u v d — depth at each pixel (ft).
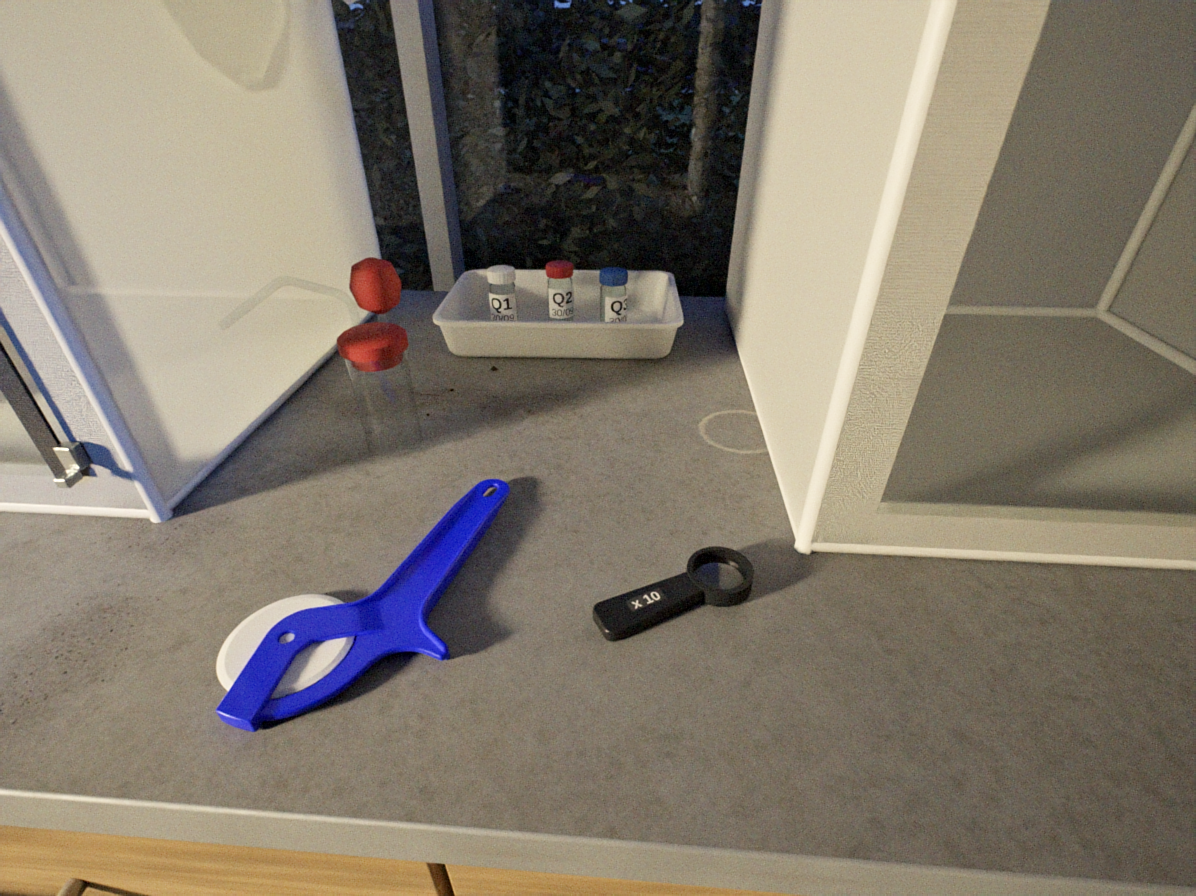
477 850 0.752
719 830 0.728
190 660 0.936
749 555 1.125
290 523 1.208
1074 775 0.781
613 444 1.445
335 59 1.800
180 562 1.117
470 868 0.815
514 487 1.304
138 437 1.136
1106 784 0.771
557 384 1.708
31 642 0.966
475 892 0.859
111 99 1.049
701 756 0.805
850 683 0.896
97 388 1.050
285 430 1.506
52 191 0.951
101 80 1.029
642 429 1.502
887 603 1.026
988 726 0.838
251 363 1.463
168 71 1.172
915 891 0.722
